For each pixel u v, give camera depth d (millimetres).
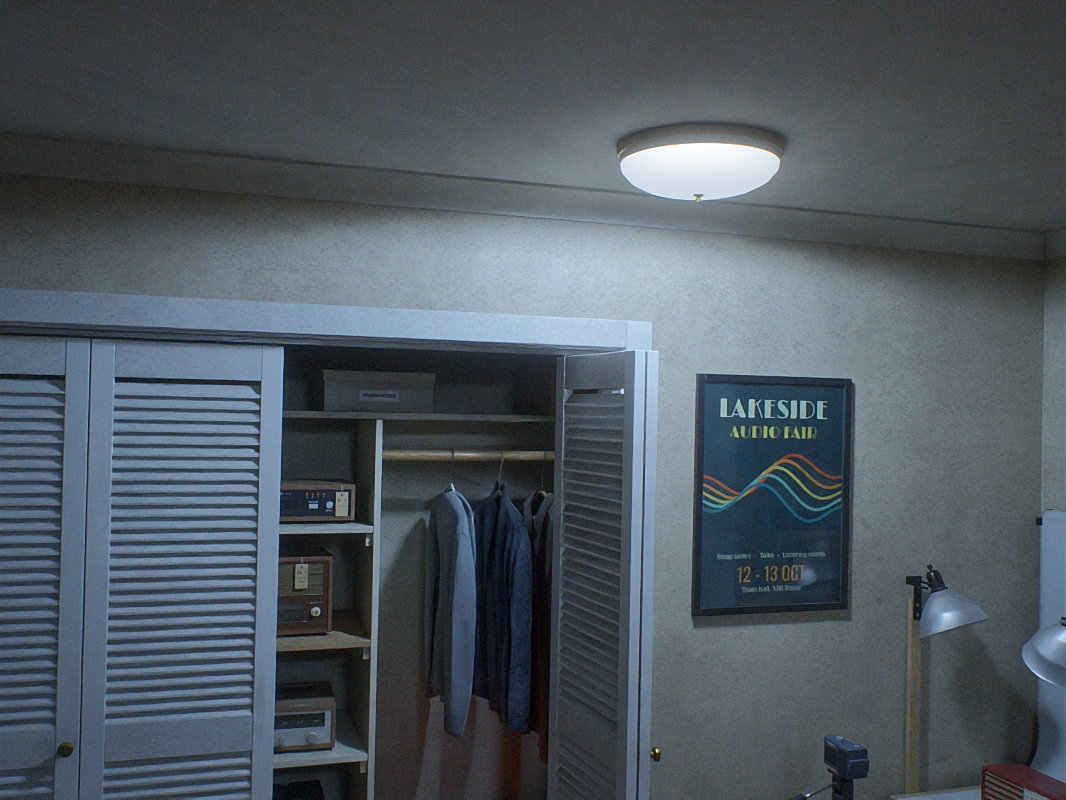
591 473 2529
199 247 2381
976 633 3067
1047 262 3143
